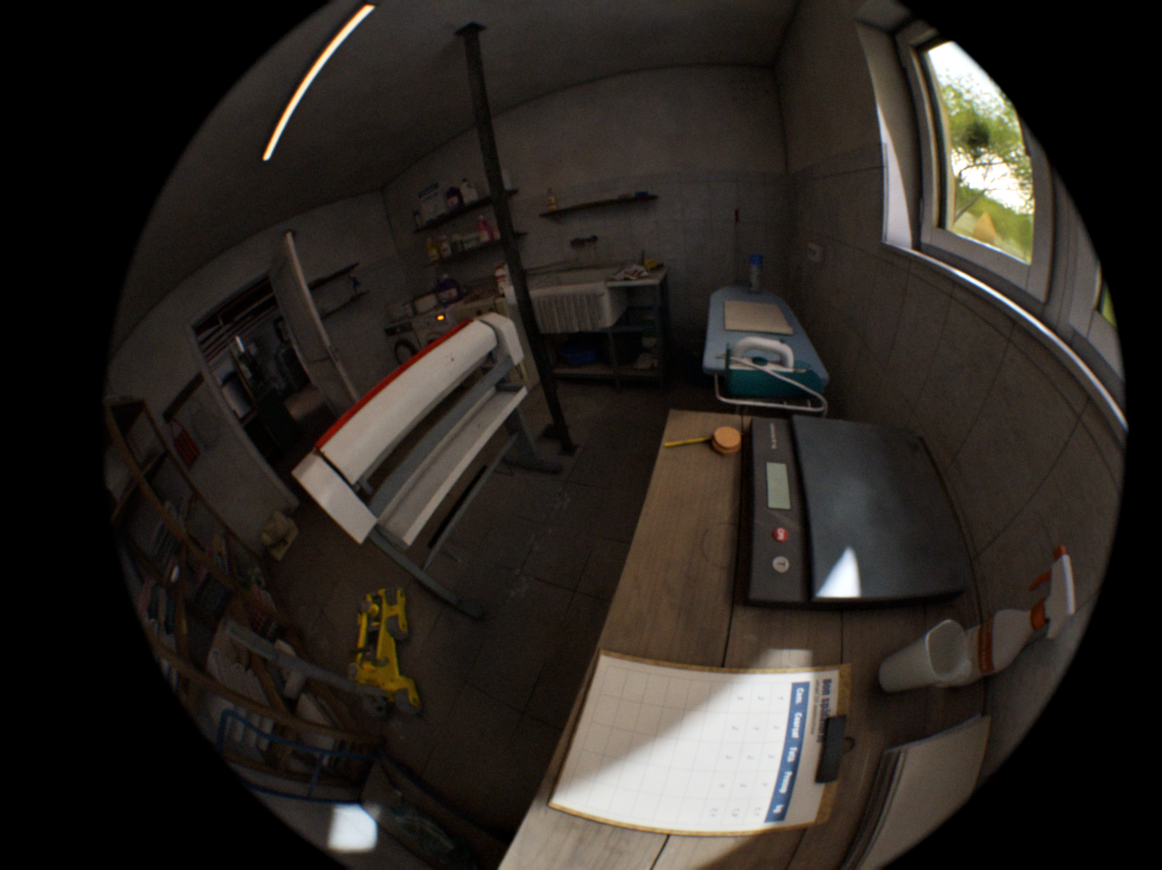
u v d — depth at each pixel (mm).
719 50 714
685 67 976
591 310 1887
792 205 1414
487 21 332
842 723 156
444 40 362
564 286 1893
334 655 859
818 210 1003
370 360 2601
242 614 456
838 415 1013
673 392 2278
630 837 106
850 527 318
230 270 773
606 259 2207
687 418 617
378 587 1241
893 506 318
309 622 976
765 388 668
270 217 894
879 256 582
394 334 2655
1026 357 130
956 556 216
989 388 232
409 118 962
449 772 531
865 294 724
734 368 677
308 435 2900
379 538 785
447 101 967
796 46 389
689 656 285
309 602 1087
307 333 1491
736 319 1041
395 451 2224
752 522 382
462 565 1360
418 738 632
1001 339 185
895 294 539
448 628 1087
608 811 137
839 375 1010
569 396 2435
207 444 820
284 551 1379
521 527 1522
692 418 615
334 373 1675
